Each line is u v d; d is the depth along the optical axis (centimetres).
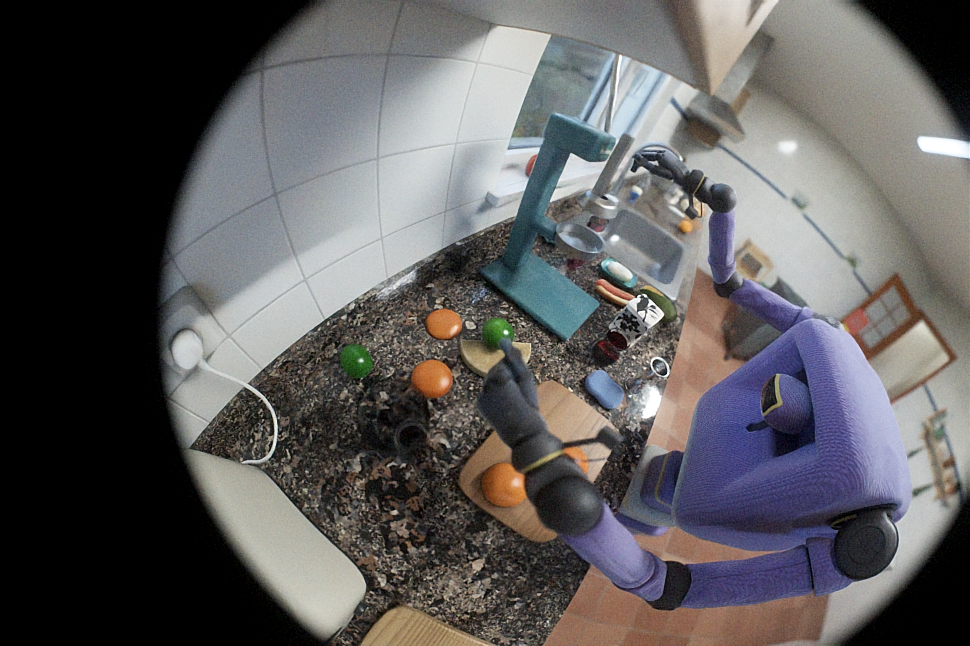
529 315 58.7
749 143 225.3
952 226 67.4
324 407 28.4
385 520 23.6
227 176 7.6
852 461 18.8
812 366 34.4
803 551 19.1
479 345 45.7
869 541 12.3
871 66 41.0
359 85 15.3
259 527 7.1
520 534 29.8
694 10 5.6
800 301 198.4
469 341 45.3
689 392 189.3
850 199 194.7
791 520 22.8
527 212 49.9
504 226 68.7
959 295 100.4
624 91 78.3
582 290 67.8
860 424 21.6
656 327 74.7
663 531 75.2
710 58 11.1
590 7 9.2
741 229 290.3
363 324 39.9
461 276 57.3
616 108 85.0
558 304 61.2
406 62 17.6
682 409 176.0
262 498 11.0
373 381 35.4
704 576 24.2
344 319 35.2
